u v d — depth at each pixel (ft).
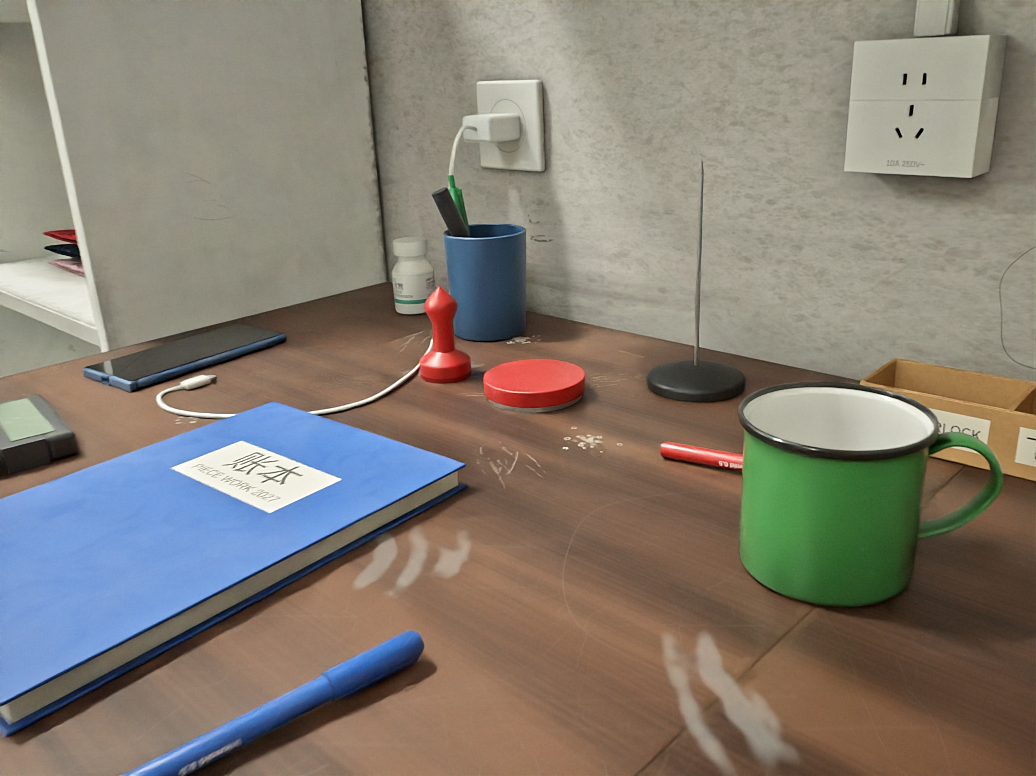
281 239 3.188
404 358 2.567
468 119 2.799
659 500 1.688
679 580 1.429
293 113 3.119
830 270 2.295
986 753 1.056
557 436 1.993
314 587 1.452
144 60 2.719
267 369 2.522
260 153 3.060
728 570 1.451
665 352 2.524
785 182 2.313
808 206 2.288
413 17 3.080
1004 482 1.701
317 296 3.349
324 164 3.252
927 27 1.938
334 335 2.816
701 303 2.593
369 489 1.662
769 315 2.452
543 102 2.790
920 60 1.907
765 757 1.064
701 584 1.416
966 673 1.191
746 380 2.283
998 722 1.103
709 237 2.514
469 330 2.685
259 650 1.300
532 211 2.949
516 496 1.727
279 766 1.082
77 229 2.719
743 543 1.432
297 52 3.082
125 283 2.819
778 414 1.496
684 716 1.135
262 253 3.145
